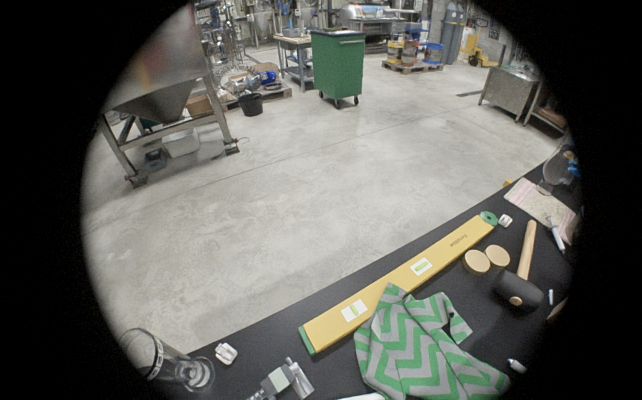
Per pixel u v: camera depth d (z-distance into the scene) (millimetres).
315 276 1360
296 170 2120
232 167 2190
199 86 4361
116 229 1657
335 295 475
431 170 2066
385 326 416
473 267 487
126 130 2005
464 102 3295
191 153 2424
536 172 759
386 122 2777
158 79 1593
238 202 1835
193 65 1667
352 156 2259
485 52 5906
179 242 1560
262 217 1711
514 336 390
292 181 2006
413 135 2535
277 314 449
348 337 416
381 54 5817
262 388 345
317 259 1442
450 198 1800
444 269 507
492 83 2910
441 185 1915
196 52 1615
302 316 446
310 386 353
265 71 3547
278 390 342
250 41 7773
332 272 1375
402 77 4191
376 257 1440
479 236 542
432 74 4400
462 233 551
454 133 2570
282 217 1705
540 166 787
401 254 540
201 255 1480
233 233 1609
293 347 405
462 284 479
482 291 464
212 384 356
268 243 1540
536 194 669
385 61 4609
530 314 416
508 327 404
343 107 3140
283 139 2543
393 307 436
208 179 2069
